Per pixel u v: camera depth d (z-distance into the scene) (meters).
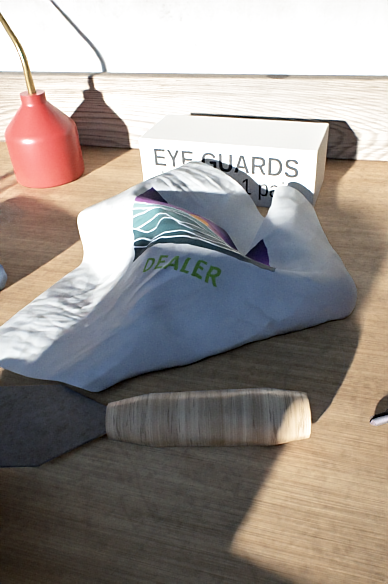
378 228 0.415
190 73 0.536
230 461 0.246
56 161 0.501
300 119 0.518
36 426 0.252
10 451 0.241
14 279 0.384
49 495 0.236
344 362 0.295
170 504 0.230
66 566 0.210
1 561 0.213
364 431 0.256
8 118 0.609
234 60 0.525
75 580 0.205
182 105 0.542
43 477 0.244
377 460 0.242
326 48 0.496
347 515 0.221
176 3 0.508
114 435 0.245
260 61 0.519
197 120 0.489
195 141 0.443
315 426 0.260
